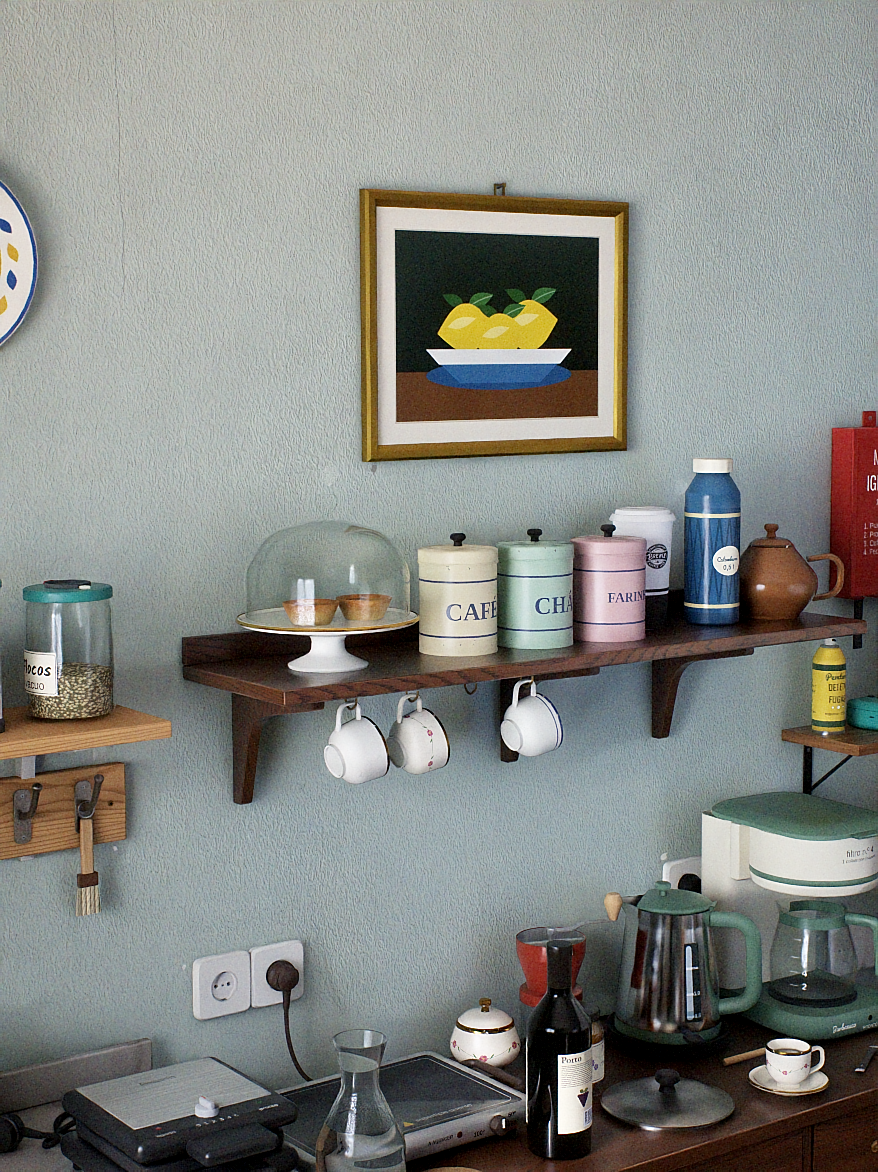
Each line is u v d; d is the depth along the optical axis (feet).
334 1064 8.912
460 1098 8.322
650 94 9.483
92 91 7.806
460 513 9.046
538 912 9.535
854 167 10.339
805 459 10.324
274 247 8.350
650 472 9.702
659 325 9.650
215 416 8.257
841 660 10.211
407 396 8.786
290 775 8.635
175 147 8.038
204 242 8.154
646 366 9.625
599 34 9.268
